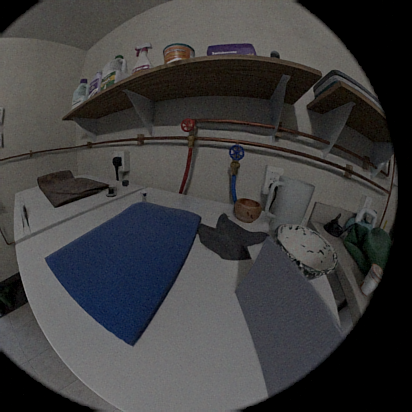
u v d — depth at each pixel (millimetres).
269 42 211
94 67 743
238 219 356
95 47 672
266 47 236
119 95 478
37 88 540
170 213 336
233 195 468
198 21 301
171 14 321
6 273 449
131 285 144
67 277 131
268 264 97
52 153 916
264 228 304
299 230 194
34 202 385
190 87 409
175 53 286
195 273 189
